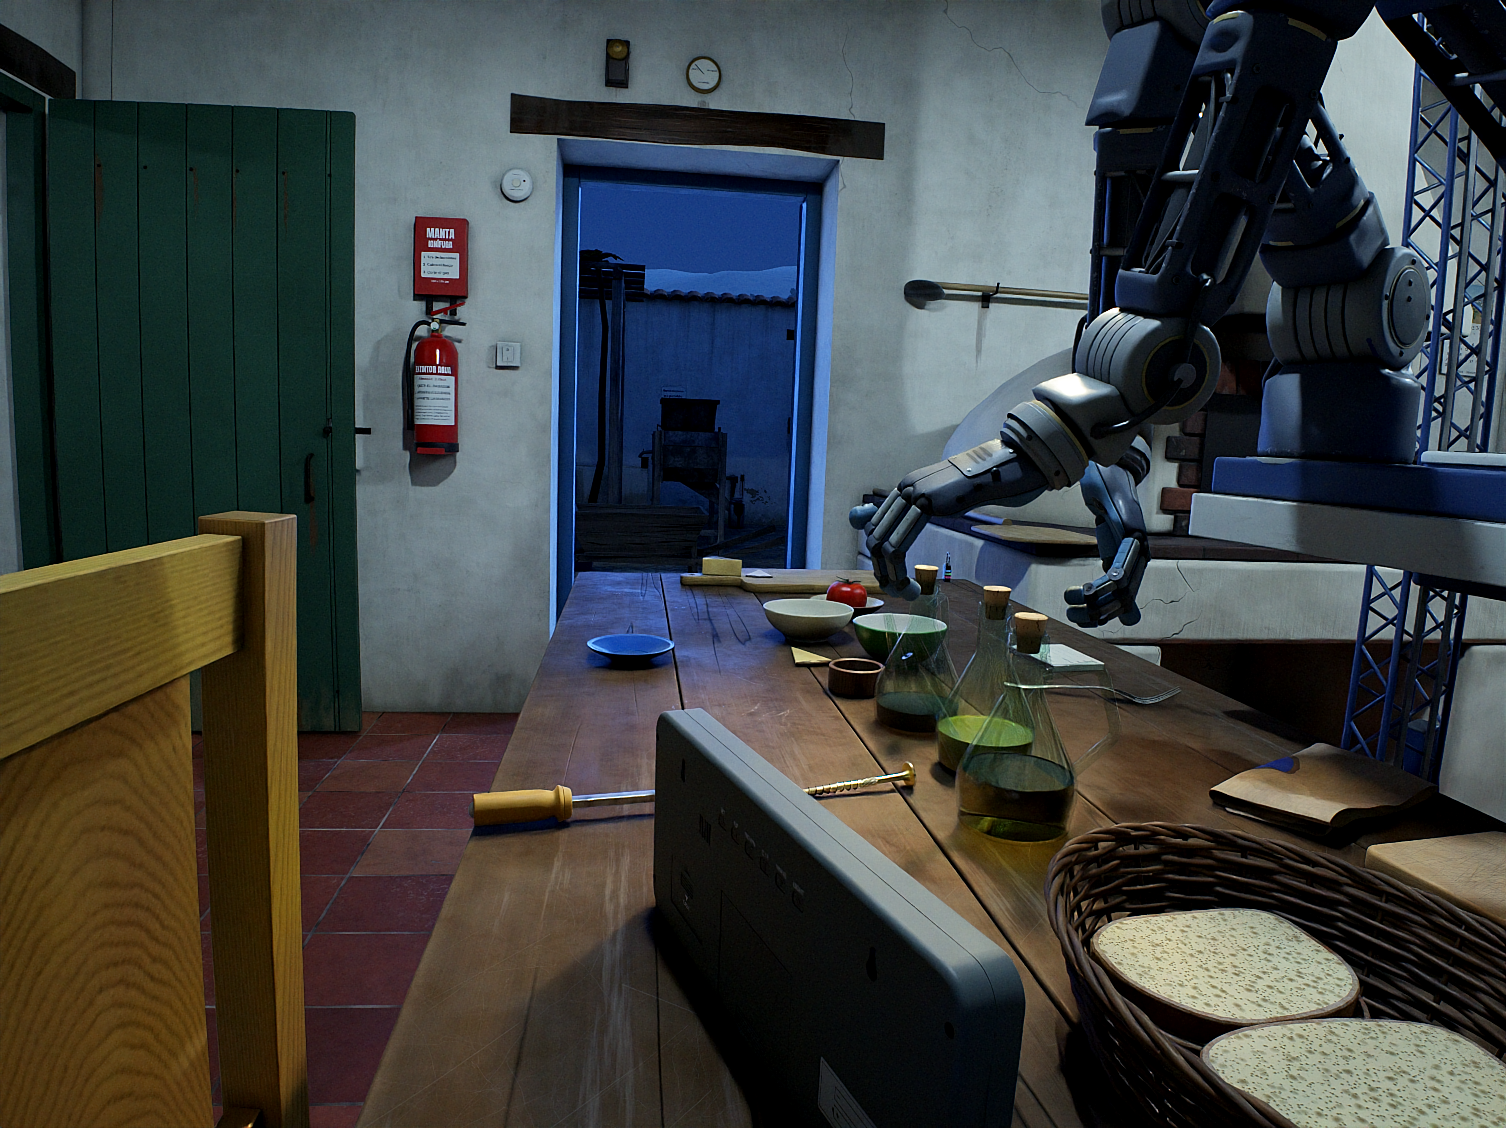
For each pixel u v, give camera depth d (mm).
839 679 989
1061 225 3293
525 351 3111
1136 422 557
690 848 472
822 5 3070
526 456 3163
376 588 3161
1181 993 399
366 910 1885
